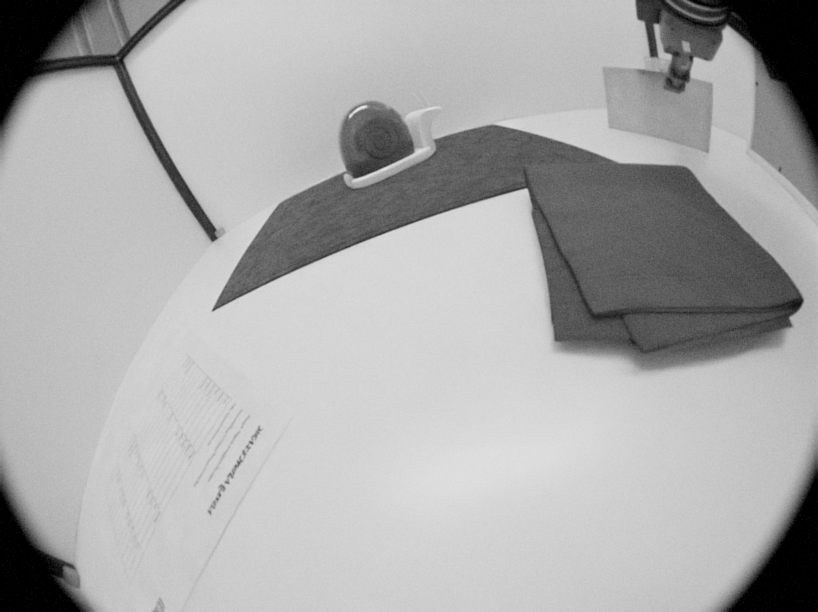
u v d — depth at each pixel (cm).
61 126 11.1
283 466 10.2
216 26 23.3
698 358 6.9
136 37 15.8
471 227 18.8
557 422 8.2
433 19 30.7
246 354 17.0
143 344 28.3
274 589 6.0
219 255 40.2
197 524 8.4
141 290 31.0
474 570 5.6
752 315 5.0
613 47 30.7
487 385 10.3
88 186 19.9
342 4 26.8
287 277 22.9
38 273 11.9
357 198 31.3
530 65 37.1
